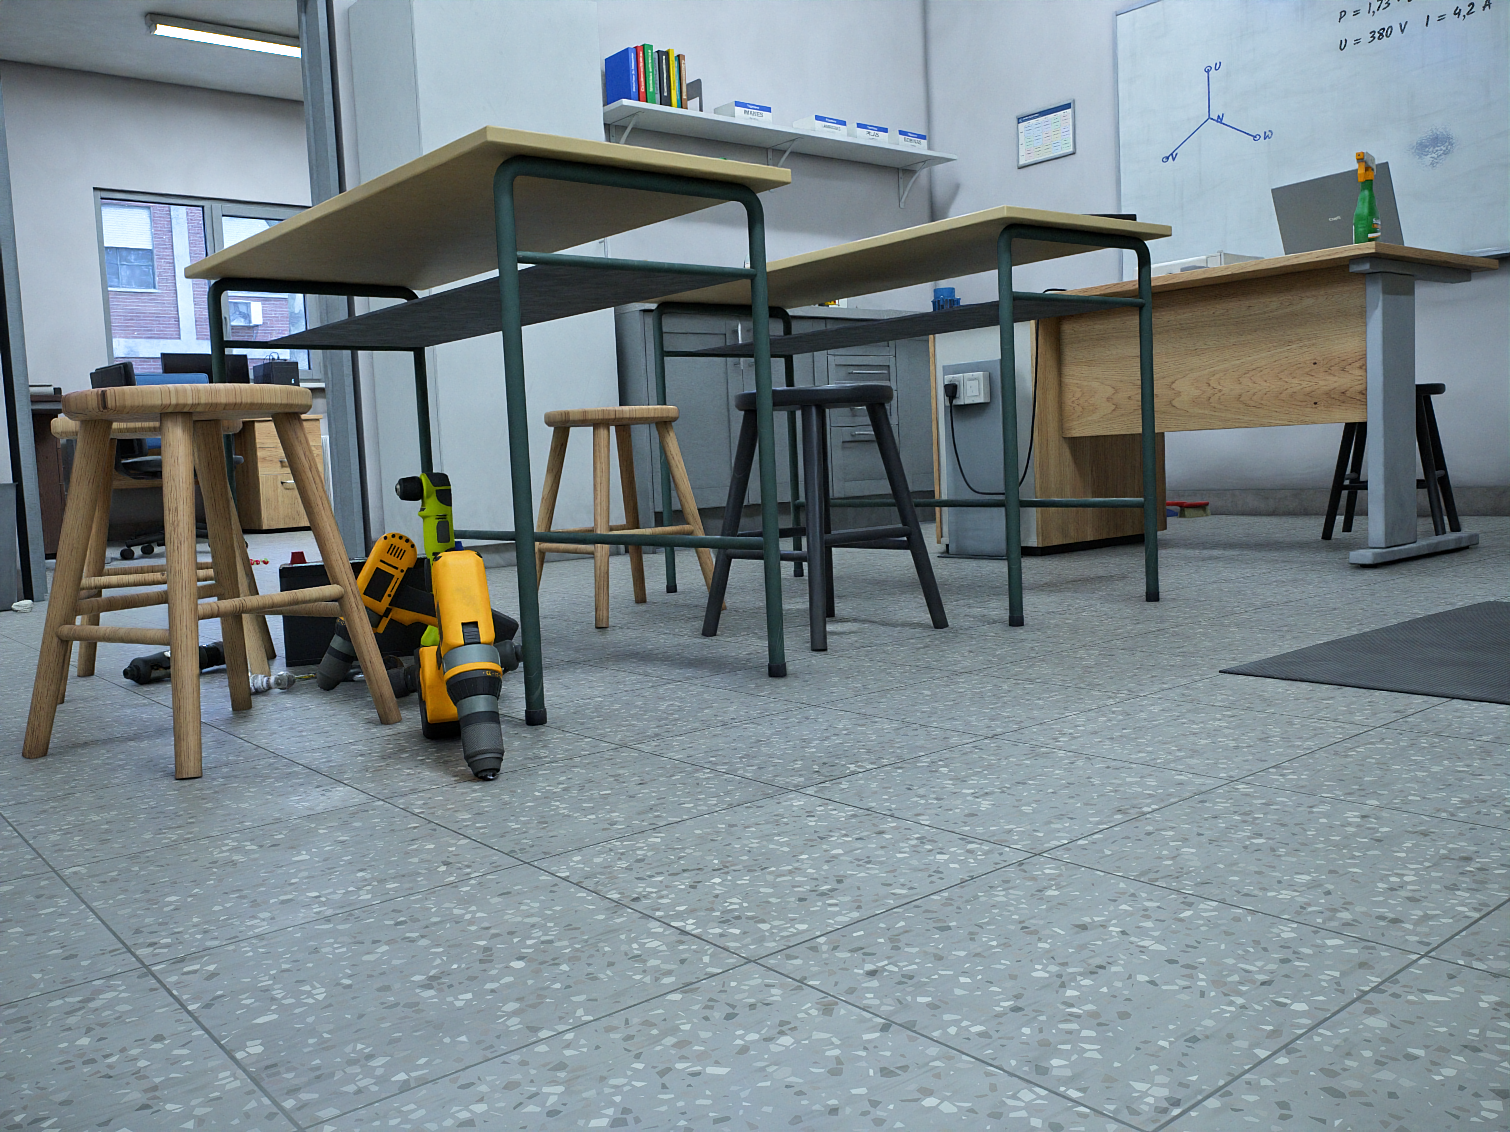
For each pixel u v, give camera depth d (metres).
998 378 3.654
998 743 1.417
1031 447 3.617
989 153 5.990
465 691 1.375
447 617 1.403
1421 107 4.479
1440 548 3.203
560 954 0.867
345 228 2.032
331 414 4.519
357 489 4.470
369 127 4.346
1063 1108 0.635
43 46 7.354
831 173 5.859
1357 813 1.096
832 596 2.561
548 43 4.335
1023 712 1.574
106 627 1.537
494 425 4.246
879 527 5.390
